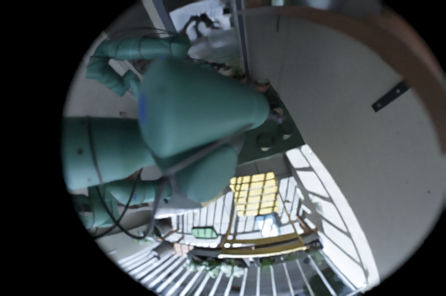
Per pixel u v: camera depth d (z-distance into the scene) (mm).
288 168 1168
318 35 193
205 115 67
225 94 81
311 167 635
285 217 971
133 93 368
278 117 276
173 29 447
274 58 584
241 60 1947
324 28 152
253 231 912
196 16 1954
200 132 72
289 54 411
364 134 222
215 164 108
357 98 208
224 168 129
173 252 415
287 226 926
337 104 295
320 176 541
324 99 350
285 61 482
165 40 152
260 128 562
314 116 459
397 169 119
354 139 266
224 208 1015
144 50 130
